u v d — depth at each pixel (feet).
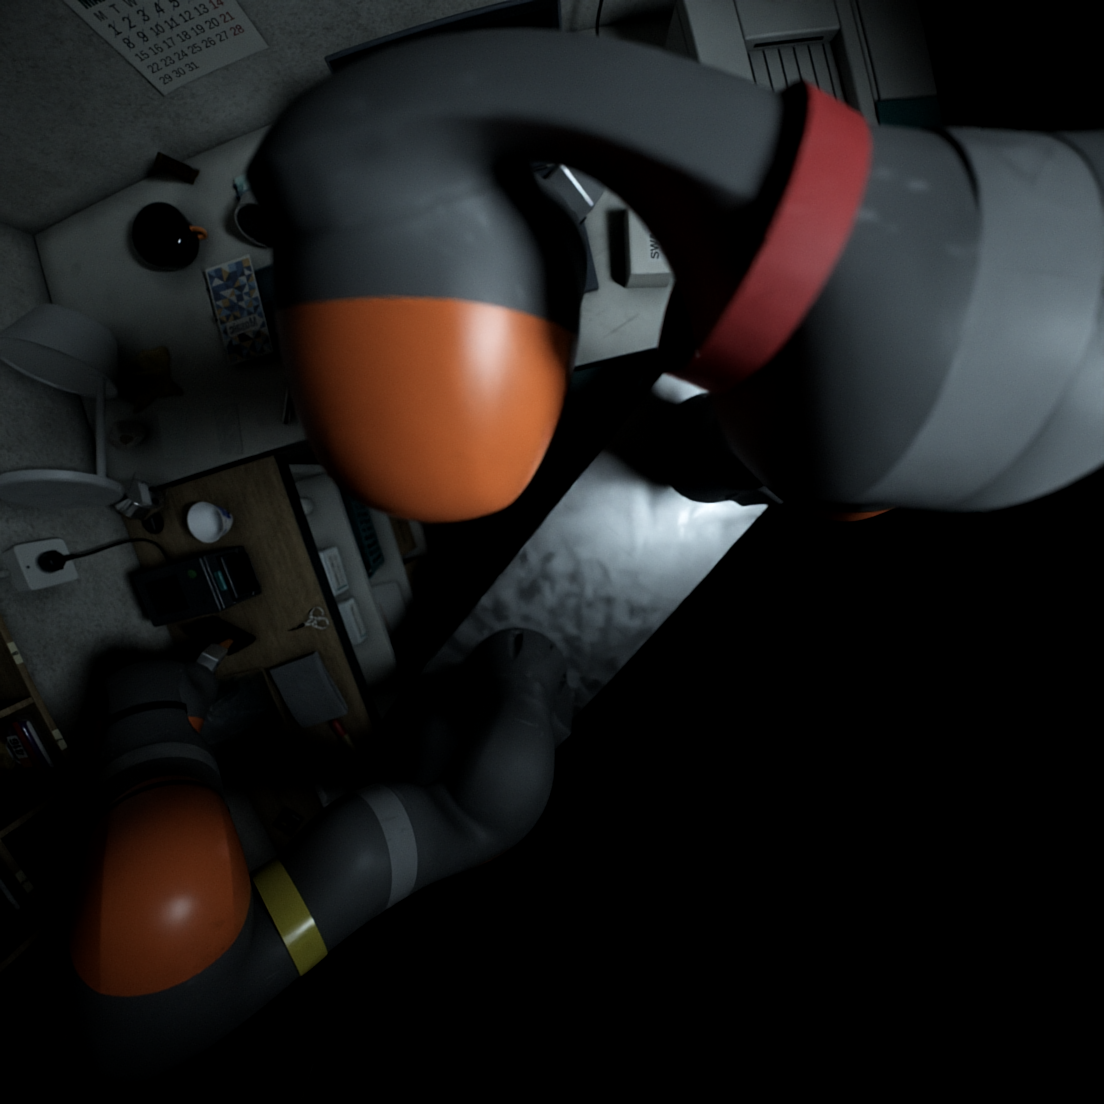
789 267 0.315
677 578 3.057
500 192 0.398
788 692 6.192
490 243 0.404
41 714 1.515
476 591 5.429
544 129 0.311
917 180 0.296
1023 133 0.305
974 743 4.094
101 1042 0.734
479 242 0.398
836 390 0.363
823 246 0.305
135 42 1.487
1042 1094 3.123
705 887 7.062
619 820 6.721
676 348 0.587
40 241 2.270
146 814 0.968
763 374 0.396
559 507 2.948
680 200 0.332
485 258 0.406
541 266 0.454
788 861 6.405
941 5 1.948
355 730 3.025
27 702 1.476
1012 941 3.342
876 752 5.607
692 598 5.869
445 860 1.544
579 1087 6.985
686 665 6.096
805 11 1.561
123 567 2.637
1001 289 0.290
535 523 5.187
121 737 1.413
